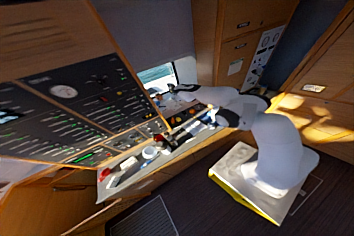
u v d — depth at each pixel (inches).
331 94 36.18
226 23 22.29
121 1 16.66
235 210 42.31
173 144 33.16
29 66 13.12
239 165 26.30
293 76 39.68
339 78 32.66
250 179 23.33
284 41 49.52
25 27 11.09
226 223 40.09
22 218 30.36
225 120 13.34
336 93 38.48
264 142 12.62
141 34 23.29
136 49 24.73
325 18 38.03
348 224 34.46
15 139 17.54
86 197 49.34
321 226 35.22
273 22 28.99
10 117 15.35
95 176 61.30
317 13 38.57
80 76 16.17
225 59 29.50
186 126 41.49
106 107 21.63
